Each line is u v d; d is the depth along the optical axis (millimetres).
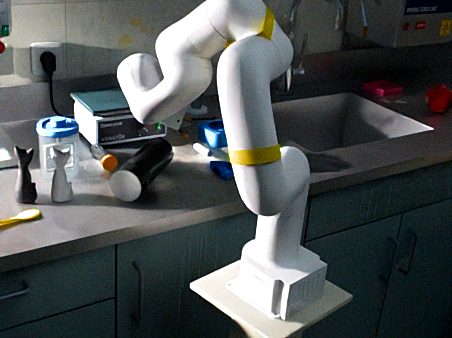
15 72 1655
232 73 933
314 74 2209
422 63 2499
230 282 1208
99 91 1644
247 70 926
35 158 1497
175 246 1357
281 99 2027
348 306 1800
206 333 1519
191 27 1041
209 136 1630
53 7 1642
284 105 2016
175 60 1059
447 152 1742
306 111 2079
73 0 1664
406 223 1796
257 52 936
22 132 1631
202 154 1591
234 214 1415
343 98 2149
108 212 1293
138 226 1262
